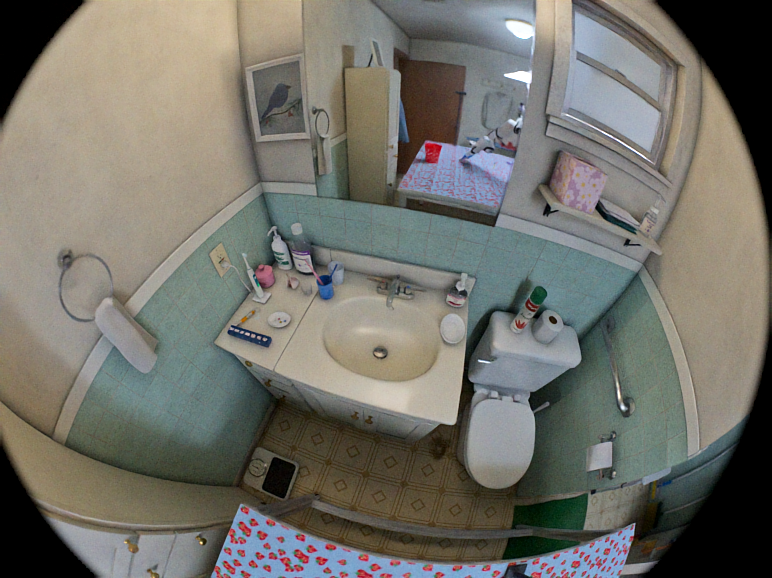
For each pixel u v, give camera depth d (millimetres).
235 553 278
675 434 194
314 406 1122
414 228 870
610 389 625
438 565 289
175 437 614
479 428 937
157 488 403
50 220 182
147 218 474
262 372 964
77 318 271
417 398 704
